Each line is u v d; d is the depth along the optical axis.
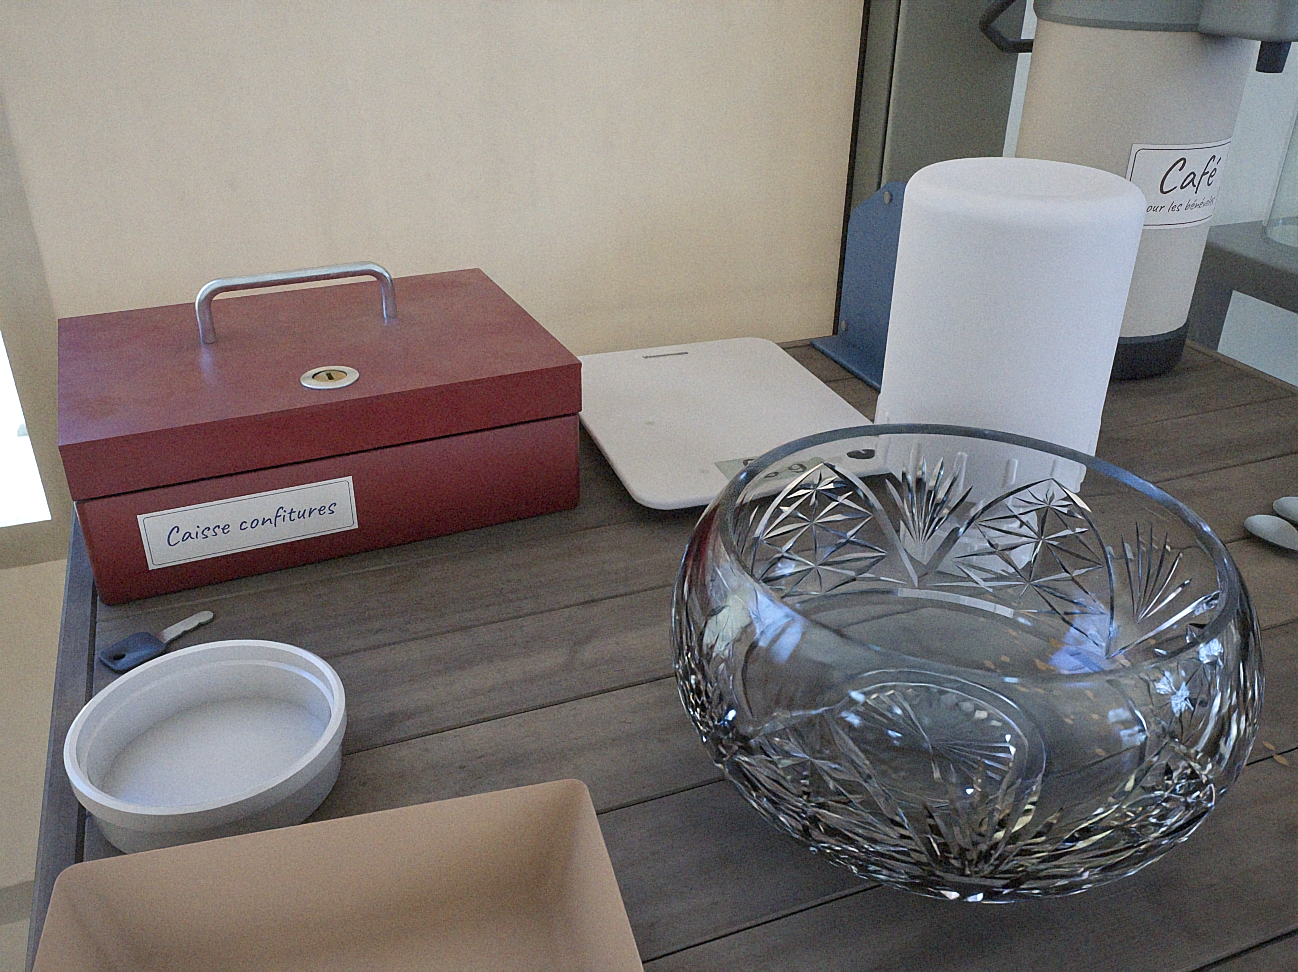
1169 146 0.724
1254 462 0.691
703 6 0.820
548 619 0.535
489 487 0.599
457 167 0.808
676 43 0.825
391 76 0.764
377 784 0.437
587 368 0.767
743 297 0.938
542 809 0.368
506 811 0.365
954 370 0.502
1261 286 0.869
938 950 0.371
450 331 0.629
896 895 0.391
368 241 0.807
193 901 0.345
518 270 0.859
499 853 0.366
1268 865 0.404
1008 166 0.528
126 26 0.691
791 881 0.395
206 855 0.344
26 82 0.683
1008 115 0.889
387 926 0.358
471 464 0.589
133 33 0.694
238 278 0.604
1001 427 0.504
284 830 0.349
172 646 0.514
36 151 0.700
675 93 0.841
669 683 0.493
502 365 0.585
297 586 0.559
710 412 0.704
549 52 0.796
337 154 0.773
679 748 0.456
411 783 0.437
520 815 0.366
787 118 0.879
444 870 0.362
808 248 0.937
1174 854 0.409
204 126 0.732
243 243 0.774
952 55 0.847
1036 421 0.502
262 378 0.567
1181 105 0.712
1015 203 0.465
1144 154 0.727
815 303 0.963
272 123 0.748
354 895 0.356
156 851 0.341
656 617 0.538
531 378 0.582
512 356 0.596
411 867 0.360
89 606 0.542
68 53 0.684
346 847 0.354
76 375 0.569
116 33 0.690
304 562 0.573
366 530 0.580
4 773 0.877
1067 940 0.375
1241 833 0.418
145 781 0.428
